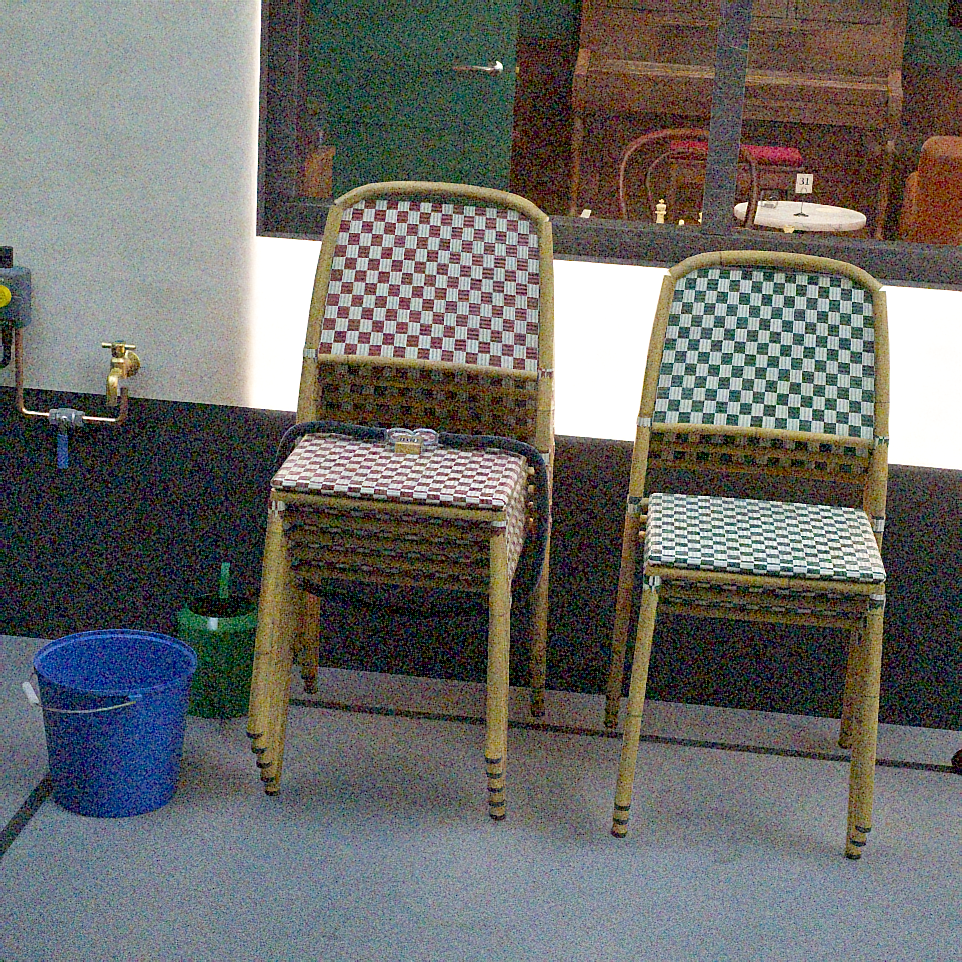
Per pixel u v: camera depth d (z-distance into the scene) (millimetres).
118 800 3431
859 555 3336
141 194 3908
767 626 4002
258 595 4121
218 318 3961
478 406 3696
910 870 3425
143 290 3964
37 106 3884
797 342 3633
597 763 3769
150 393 4024
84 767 3407
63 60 3851
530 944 3116
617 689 3813
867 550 3364
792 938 3179
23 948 3021
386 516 3296
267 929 3115
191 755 3703
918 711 4013
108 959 3004
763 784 3722
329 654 4139
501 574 3253
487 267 3593
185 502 4082
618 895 3282
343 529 3355
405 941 3103
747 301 3639
